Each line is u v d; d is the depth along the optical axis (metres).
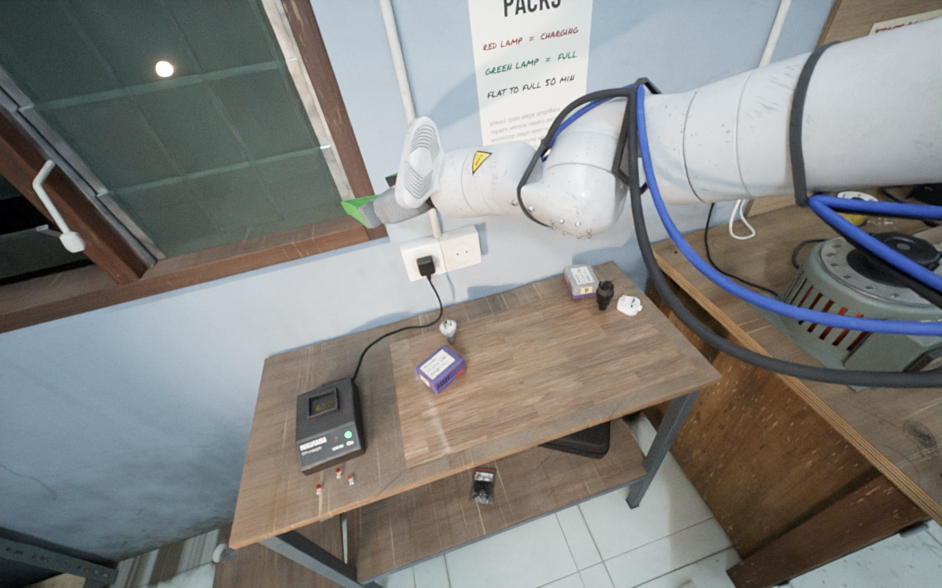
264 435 0.766
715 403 1.054
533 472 1.138
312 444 0.690
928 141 0.142
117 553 1.325
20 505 1.032
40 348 0.758
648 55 0.723
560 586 1.171
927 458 0.583
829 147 0.165
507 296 0.989
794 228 1.030
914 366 0.609
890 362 0.629
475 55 0.639
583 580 1.176
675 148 0.214
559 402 0.744
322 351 0.919
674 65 0.751
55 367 0.794
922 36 0.140
